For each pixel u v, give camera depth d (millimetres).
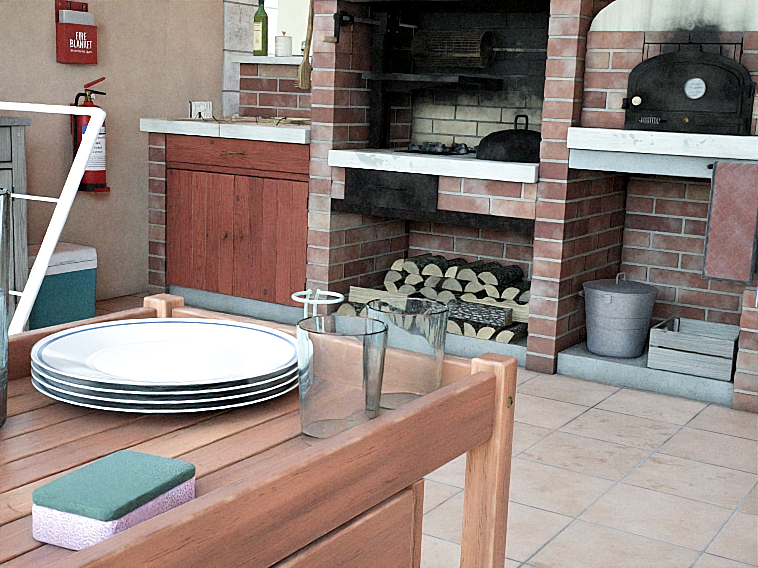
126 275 5199
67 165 4794
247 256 4774
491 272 4538
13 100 4500
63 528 648
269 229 4683
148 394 882
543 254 3990
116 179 5060
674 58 3703
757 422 3544
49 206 4737
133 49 5045
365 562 786
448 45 4818
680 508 2760
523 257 4780
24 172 3892
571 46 3822
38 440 843
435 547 2457
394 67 4780
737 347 3744
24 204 3911
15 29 4463
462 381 919
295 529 703
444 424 873
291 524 698
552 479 2928
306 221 4568
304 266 4606
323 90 4426
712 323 3993
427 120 4928
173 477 690
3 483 752
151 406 919
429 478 2895
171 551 598
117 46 4957
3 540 660
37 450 821
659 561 2436
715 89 3632
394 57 4817
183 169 5072
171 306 1171
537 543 2504
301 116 5322
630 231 4497
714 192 3528
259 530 668
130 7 4995
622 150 3736
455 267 4646
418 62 4659
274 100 5399
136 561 574
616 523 2643
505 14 4648
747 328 3626
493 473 967
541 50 4385
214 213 4842
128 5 4983
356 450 757
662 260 4440
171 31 5246
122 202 5112
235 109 5713
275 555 687
